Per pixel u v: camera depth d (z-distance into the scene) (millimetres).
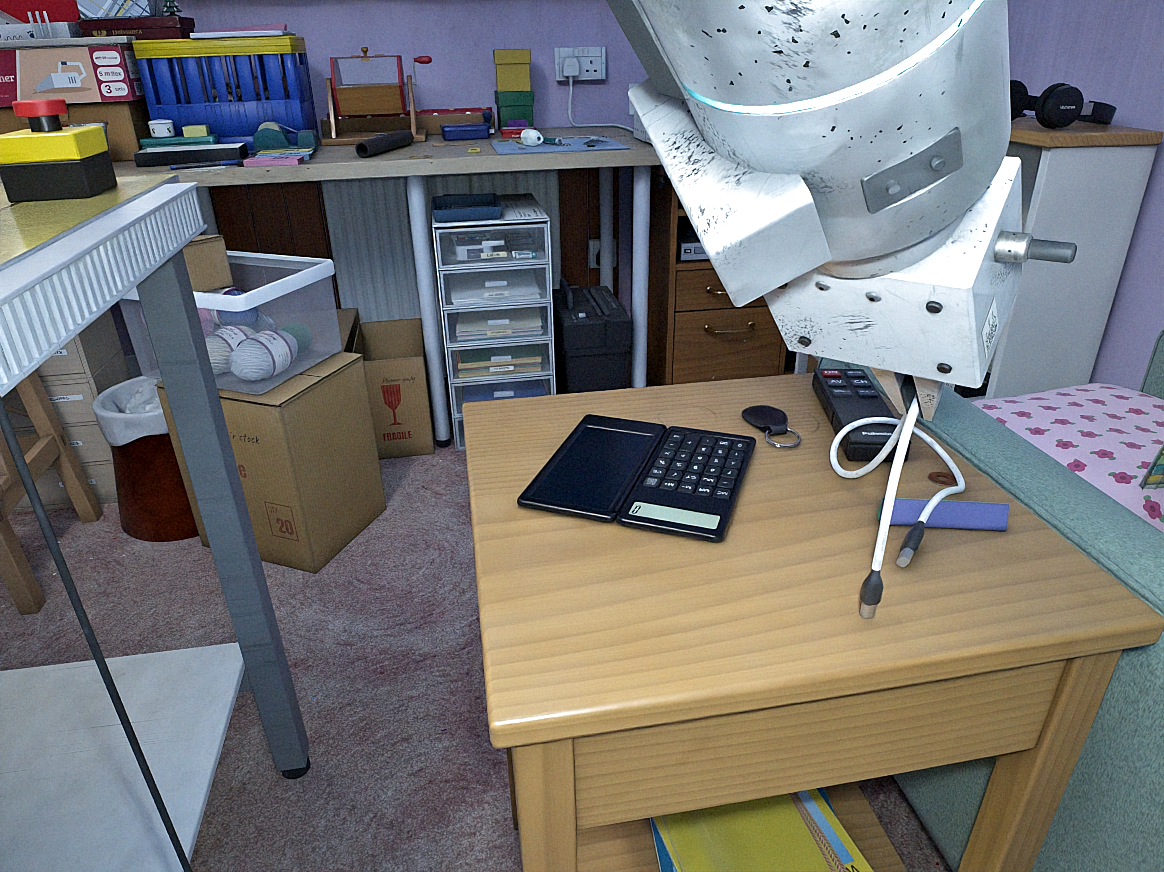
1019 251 281
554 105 2253
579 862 803
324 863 995
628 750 467
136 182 732
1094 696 516
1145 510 785
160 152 1651
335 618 1429
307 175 1627
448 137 1966
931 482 631
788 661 452
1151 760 537
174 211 674
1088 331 1318
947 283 277
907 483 630
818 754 501
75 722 913
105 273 526
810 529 574
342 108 1924
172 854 759
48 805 810
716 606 498
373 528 1695
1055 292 1271
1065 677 507
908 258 281
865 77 198
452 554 1603
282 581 1531
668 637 473
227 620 1427
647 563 540
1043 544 550
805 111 209
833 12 182
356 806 1071
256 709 1232
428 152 1757
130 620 1430
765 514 593
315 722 1207
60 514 1766
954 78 207
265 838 1027
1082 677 505
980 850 615
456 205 1914
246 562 938
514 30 2147
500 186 2235
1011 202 290
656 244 2140
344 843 1020
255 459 1461
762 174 238
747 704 441
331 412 1521
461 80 2181
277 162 1612
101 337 1729
